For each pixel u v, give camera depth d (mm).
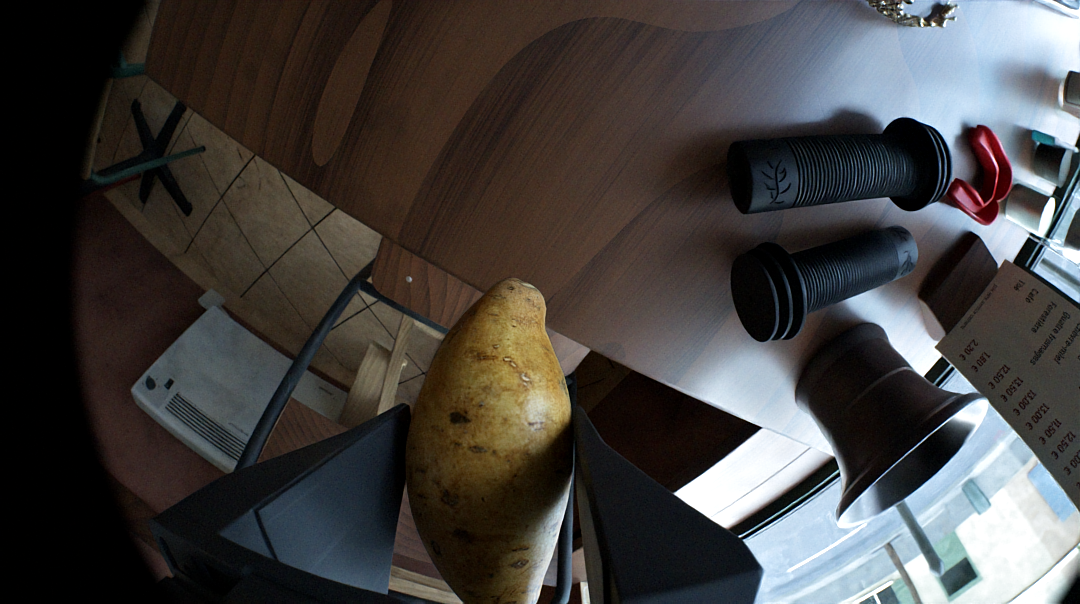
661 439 849
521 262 172
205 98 94
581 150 150
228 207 718
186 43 74
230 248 780
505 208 158
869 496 199
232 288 845
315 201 787
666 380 223
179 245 712
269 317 928
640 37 128
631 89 139
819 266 157
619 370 1170
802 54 136
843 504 161
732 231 178
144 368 432
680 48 132
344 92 118
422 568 741
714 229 176
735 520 645
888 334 241
